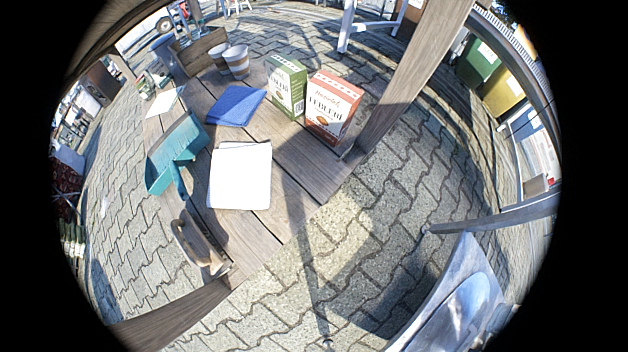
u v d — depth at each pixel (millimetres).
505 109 655
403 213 494
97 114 838
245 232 283
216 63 417
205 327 279
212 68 507
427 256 418
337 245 456
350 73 793
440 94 827
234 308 343
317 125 340
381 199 516
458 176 557
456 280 198
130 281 265
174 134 368
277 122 387
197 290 164
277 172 335
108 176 480
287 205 309
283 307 361
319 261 433
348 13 581
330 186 327
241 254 264
